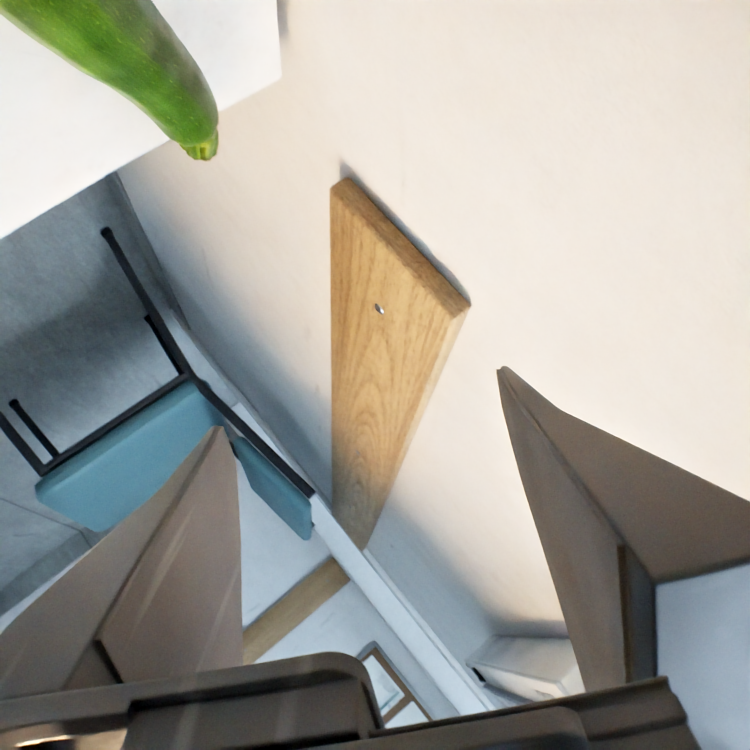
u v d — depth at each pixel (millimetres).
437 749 63
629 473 98
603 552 92
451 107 306
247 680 76
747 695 85
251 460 1311
